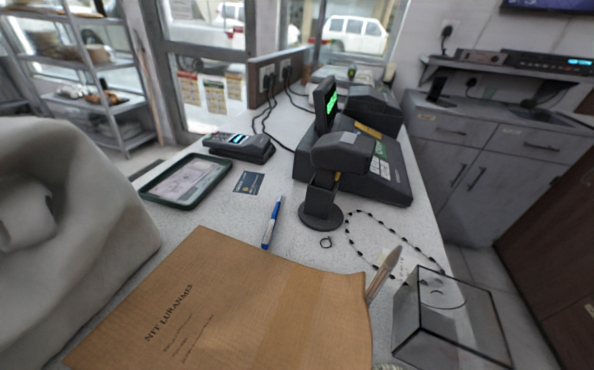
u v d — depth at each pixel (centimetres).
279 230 39.0
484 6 118.4
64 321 22.7
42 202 18.5
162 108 221.7
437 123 116.8
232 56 175.6
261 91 88.0
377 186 45.2
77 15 164.4
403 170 52.7
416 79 145.4
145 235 30.6
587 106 125.4
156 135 238.8
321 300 28.6
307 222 40.0
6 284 17.8
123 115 243.2
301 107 94.7
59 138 19.6
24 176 20.4
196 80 198.7
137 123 224.0
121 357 22.8
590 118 122.3
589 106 125.2
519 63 107.8
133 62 195.6
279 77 105.6
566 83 114.7
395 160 55.5
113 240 27.5
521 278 126.6
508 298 129.4
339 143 30.8
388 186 44.8
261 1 147.0
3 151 15.9
